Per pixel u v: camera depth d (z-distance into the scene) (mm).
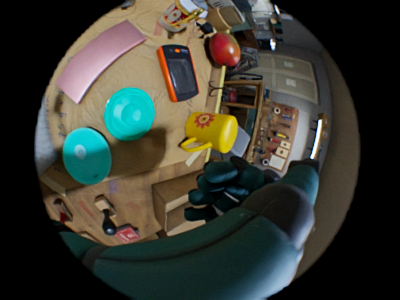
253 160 1645
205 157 334
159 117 163
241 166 52
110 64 55
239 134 954
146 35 63
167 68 118
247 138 973
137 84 108
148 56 94
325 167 513
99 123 84
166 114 172
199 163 318
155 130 166
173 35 93
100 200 90
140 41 62
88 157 69
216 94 265
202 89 215
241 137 951
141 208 187
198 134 199
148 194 195
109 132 102
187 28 96
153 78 122
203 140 198
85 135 61
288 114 1062
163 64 111
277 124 1247
